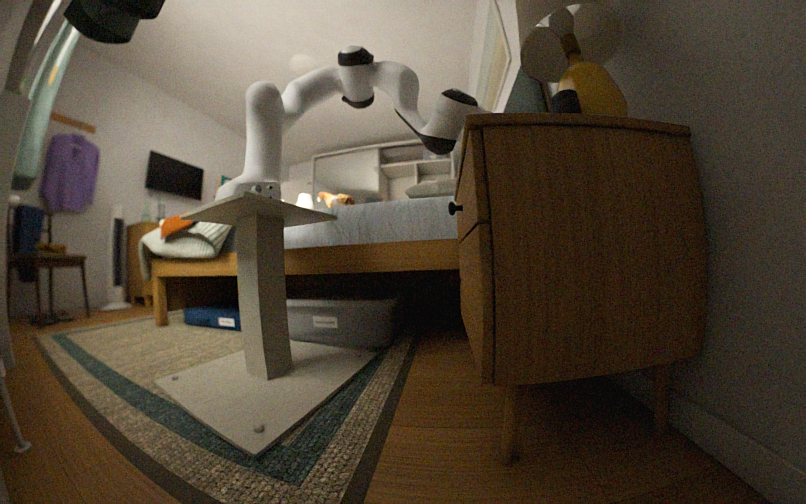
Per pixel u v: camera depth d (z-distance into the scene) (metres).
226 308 1.100
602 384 0.450
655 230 0.245
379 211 0.807
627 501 0.169
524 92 0.769
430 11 1.516
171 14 1.012
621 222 0.255
